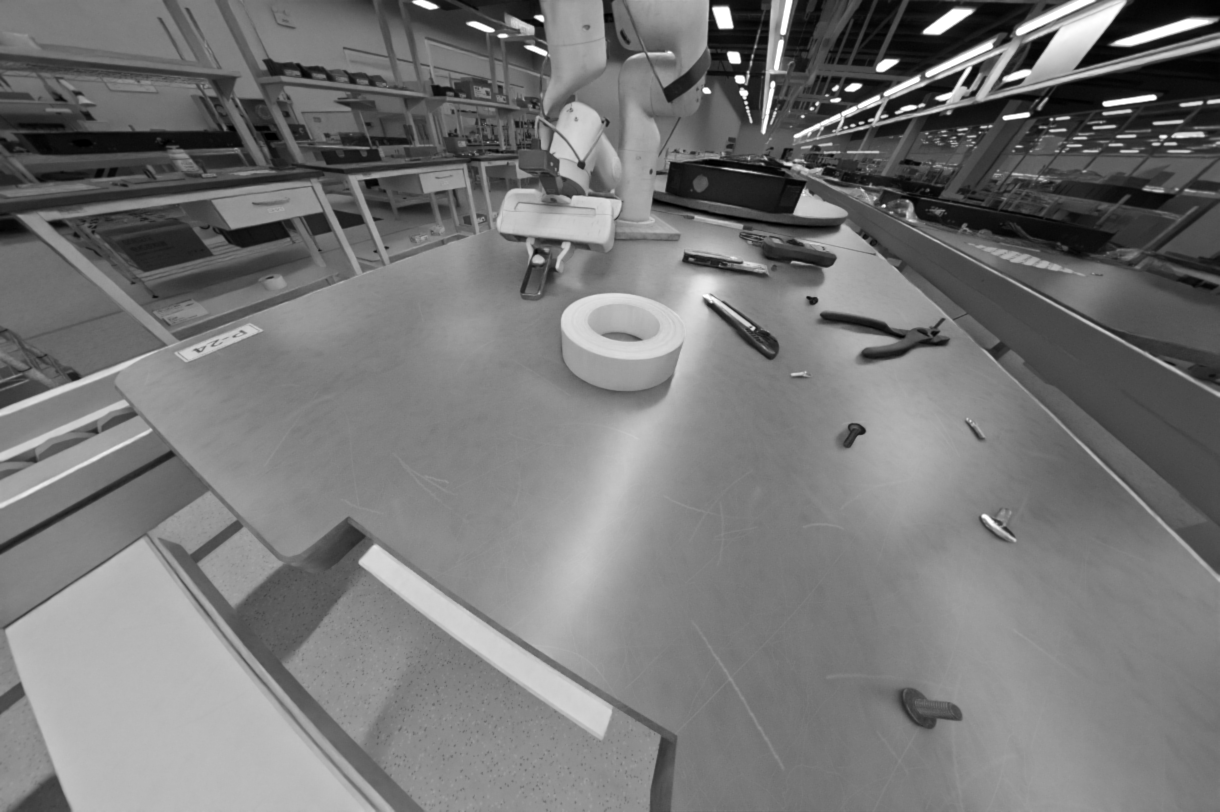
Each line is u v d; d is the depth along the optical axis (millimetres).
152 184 988
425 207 4127
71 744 158
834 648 137
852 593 156
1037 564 170
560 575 157
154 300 1776
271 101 1428
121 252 1720
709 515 188
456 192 4103
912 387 309
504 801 497
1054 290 672
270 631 647
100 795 146
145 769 156
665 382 287
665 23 402
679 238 673
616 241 634
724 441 236
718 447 231
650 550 170
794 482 210
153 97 3314
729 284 493
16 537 191
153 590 223
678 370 303
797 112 6743
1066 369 544
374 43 5163
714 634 140
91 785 148
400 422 228
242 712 180
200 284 1984
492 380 273
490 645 132
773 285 507
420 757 528
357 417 228
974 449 244
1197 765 105
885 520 190
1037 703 121
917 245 1162
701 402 269
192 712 176
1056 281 747
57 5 2594
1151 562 172
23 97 2517
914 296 534
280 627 655
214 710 178
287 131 1526
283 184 1290
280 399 236
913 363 347
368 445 209
